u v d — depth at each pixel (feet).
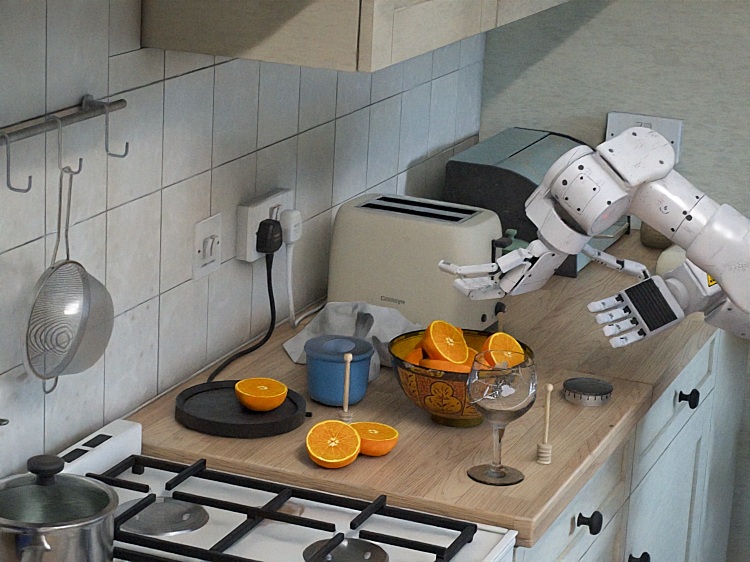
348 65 8.053
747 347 12.443
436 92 12.009
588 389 9.251
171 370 9.133
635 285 9.369
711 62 12.251
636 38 12.397
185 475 8.014
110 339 8.524
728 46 12.187
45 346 8.007
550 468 8.424
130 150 8.435
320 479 8.190
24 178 7.657
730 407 12.184
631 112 12.524
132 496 8.064
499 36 12.740
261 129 9.677
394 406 9.095
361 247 10.143
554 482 8.267
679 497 11.189
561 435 8.832
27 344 7.549
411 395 8.773
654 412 10.186
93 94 8.065
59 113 7.832
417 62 11.620
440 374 8.584
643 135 8.434
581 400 9.232
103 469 8.171
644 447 10.083
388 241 10.068
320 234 10.599
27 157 7.654
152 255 8.778
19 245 7.705
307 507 8.047
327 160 10.533
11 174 7.563
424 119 11.880
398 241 10.044
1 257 7.584
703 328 10.619
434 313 10.045
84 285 7.917
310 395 9.076
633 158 8.322
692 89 12.338
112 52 8.163
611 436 8.928
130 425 8.405
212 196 9.267
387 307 10.149
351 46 8.028
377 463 8.374
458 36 8.989
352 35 8.015
